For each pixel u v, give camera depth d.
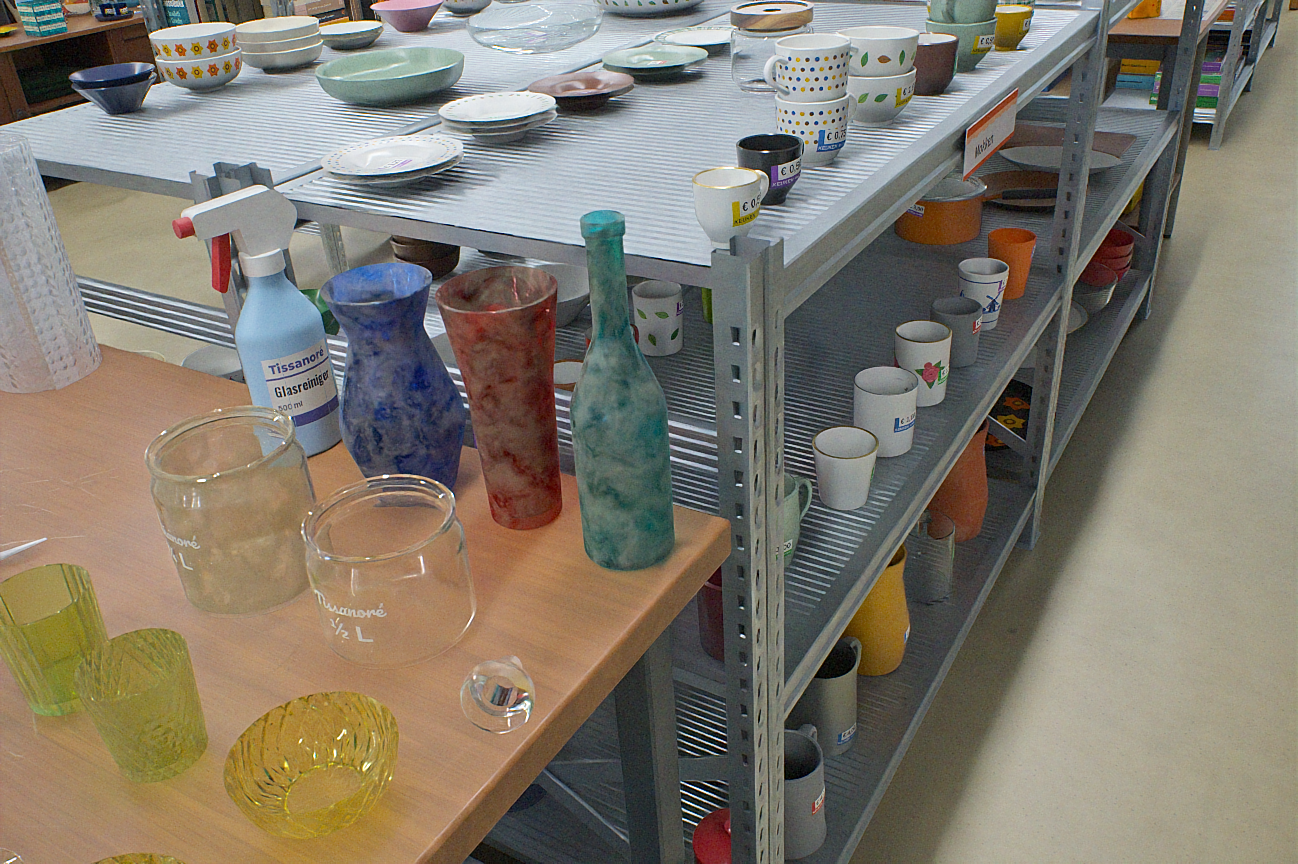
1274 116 4.809
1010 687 1.904
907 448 1.480
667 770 0.999
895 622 1.700
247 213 0.927
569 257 0.973
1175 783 1.704
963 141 1.256
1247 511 2.306
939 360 1.553
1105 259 2.918
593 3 2.108
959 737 1.812
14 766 0.708
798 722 1.604
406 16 1.921
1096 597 2.096
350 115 1.431
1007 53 1.517
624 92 1.370
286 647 0.794
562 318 1.878
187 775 0.693
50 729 0.736
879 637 1.700
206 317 1.256
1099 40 1.747
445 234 1.038
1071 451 2.550
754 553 0.949
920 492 1.410
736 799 1.131
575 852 1.489
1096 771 1.733
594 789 1.583
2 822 0.668
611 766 1.257
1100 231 2.178
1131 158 2.537
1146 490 2.395
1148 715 1.829
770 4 1.416
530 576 0.850
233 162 1.267
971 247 2.118
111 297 1.338
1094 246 2.171
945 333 1.581
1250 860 1.577
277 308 0.965
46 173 1.340
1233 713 1.821
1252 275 3.352
